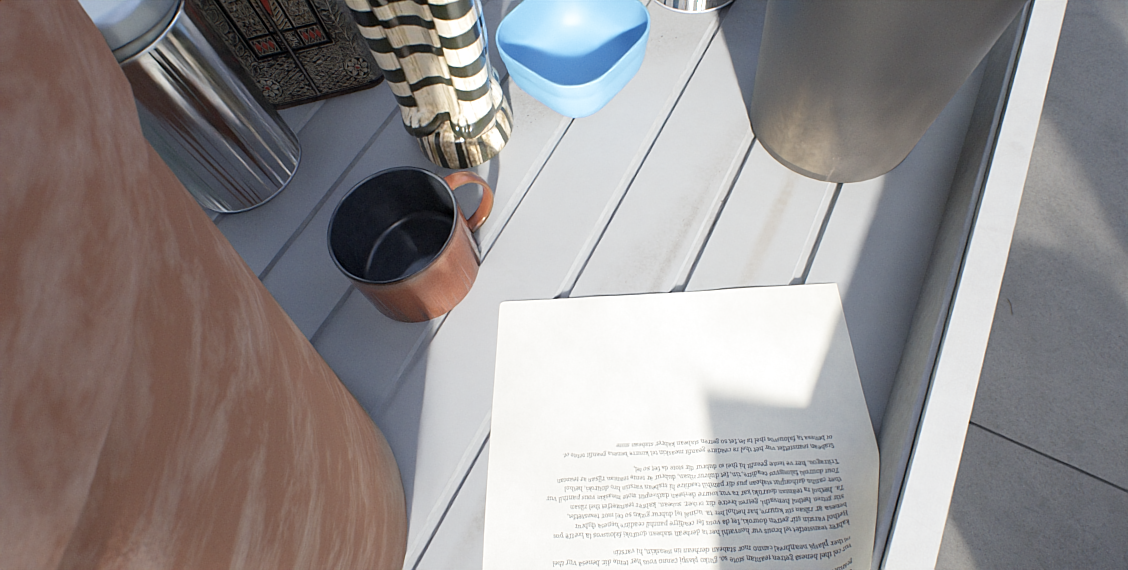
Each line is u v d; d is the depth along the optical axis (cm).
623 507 29.2
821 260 34.4
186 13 31.3
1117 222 116.0
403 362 34.0
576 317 34.1
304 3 37.6
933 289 30.7
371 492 23.6
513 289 35.5
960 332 27.1
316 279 37.1
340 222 33.4
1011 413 101.6
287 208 40.0
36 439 7.0
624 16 41.1
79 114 8.7
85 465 7.8
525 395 32.3
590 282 35.2
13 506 6.7
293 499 15.9
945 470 24.5
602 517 29.1
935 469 24.5
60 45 8.7
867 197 36.0
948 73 28.1
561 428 31.2
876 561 23.7
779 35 30.9
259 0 36.8
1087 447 98.0
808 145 34.5
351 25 40.1
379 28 31.7
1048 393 102.5
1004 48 37.0
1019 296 111.0
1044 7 35.7
